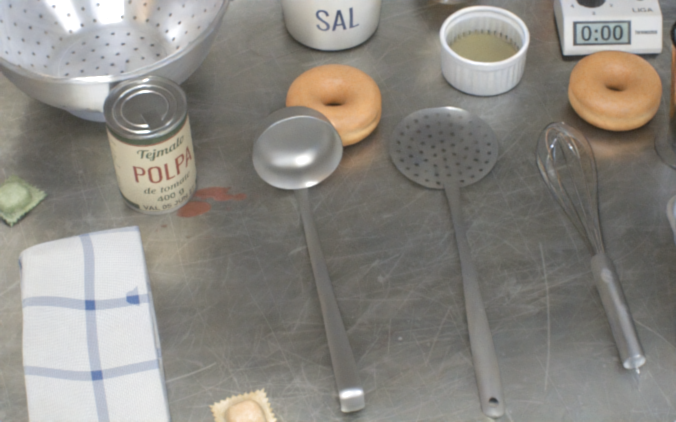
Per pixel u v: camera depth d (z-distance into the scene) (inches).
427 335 50.12
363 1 57.93
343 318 50.67
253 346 49.95
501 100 57.58
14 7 58.09
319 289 50.89
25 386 48.94
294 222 53.60
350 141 55.47
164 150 51.38
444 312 50.76
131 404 47.94
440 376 48.98
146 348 49.58
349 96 55.97
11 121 57.35
